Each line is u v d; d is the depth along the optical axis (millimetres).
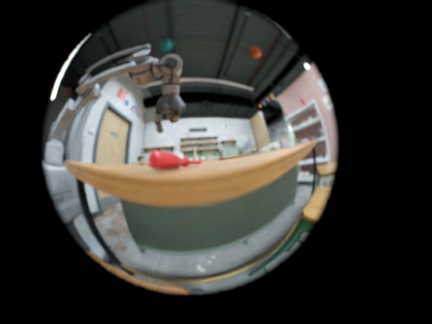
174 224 345
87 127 555
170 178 81
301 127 575
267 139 1929
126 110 1528
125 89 1327
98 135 785
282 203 344
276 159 87
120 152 1426
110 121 1107
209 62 1739
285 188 382
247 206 372
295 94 593
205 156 2394
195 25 550
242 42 774
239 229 325
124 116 1469
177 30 682
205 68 1961
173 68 160
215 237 317
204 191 78
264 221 319
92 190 513
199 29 667
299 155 91
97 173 74
